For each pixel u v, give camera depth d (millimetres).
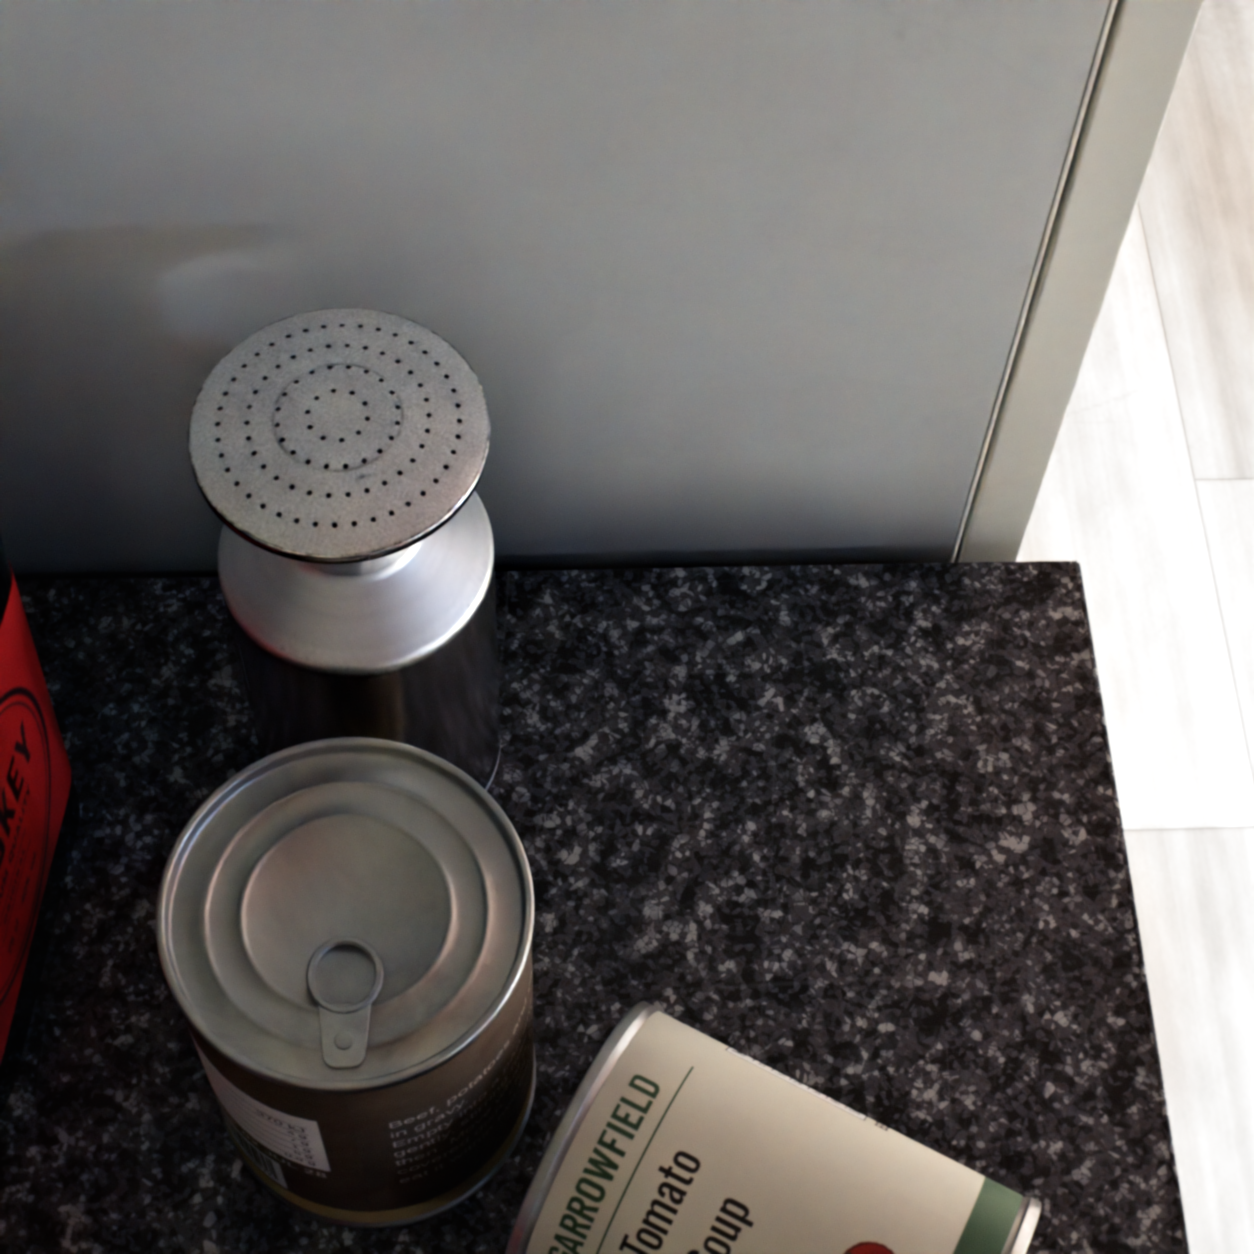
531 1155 606
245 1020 507
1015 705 678
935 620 692
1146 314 1903
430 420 526
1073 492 1810
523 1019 545
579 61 519
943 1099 616
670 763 666
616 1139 532
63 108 526
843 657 685
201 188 552
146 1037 620
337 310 545
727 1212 524
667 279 589
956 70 526
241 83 521
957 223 574
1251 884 1642
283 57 515
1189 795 1677
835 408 642
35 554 693
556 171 552
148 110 528
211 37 508
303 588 556
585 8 505
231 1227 594
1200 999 1596
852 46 518
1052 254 588
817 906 644
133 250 571
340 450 519
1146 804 1672
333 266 580
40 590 691
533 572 698
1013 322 610
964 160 553
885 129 543
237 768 662
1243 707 1715
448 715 595
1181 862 1649
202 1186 600
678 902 644
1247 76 2044
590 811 658
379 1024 507
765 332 610
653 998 629
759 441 655
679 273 587
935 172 557
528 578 697
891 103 535
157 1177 601
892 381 631
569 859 650
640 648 685
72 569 701
